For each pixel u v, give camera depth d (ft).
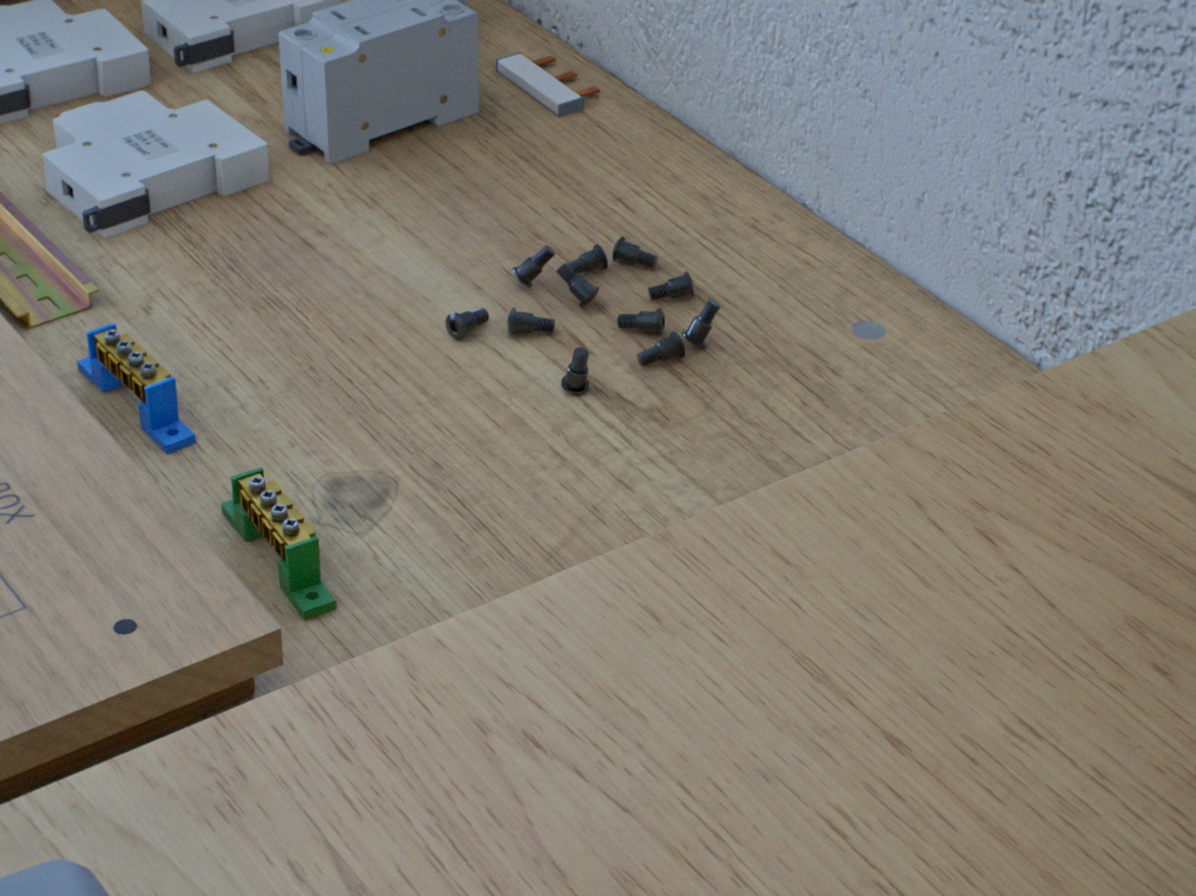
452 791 2.005
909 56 3.153
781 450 2.956
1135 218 2.900
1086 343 3.048
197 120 3.469
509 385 3.055
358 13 3.492
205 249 3.300
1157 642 2.177
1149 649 2.169
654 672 2.130
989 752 2.057
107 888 1.910
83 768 2.487
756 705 2.098
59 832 1.958
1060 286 3.053
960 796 2.013
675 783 2.019
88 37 3.669
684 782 2.020
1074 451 2.408
